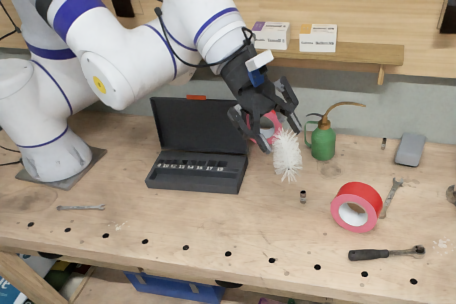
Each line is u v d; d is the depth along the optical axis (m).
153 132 1.240
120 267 1.089
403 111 1.101
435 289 0.827
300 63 1.015
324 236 0.933
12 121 0.936
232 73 0.621
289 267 0.877
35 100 0.935
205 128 1.085
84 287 1.655
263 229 0.954
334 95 1.105
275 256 0.898
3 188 1.084
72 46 0.598
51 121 0.991
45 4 0.564
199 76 1.145
